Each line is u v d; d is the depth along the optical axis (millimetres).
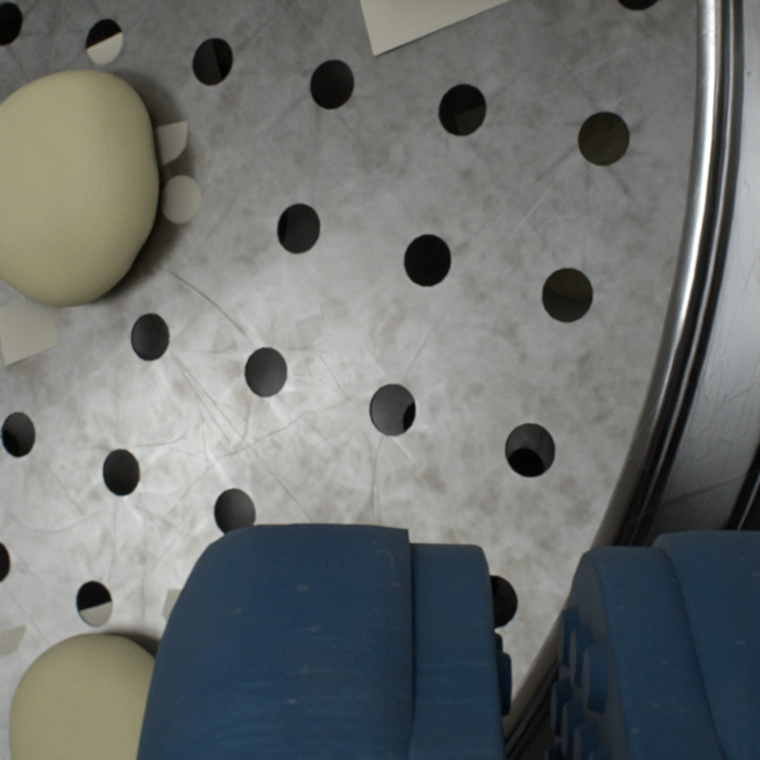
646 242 419
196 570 74
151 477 483
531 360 432
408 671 65
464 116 567
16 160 475
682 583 71
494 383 436
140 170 474
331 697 63
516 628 429
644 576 72
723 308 348
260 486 466
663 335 324
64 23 507
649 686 65
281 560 71
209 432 475
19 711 467
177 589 477
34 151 473
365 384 453
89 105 473
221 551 74
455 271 443
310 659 65
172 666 69
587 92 429
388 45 454
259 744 62
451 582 71
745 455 392
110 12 499
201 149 481
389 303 451
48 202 470
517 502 431
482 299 439
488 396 436
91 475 493
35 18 513
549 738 371
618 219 423
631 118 423
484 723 63
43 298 486
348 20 462
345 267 458
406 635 67
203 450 475
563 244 429
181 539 477
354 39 460
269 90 472
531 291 433
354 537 73
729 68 324
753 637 67
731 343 358
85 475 494
